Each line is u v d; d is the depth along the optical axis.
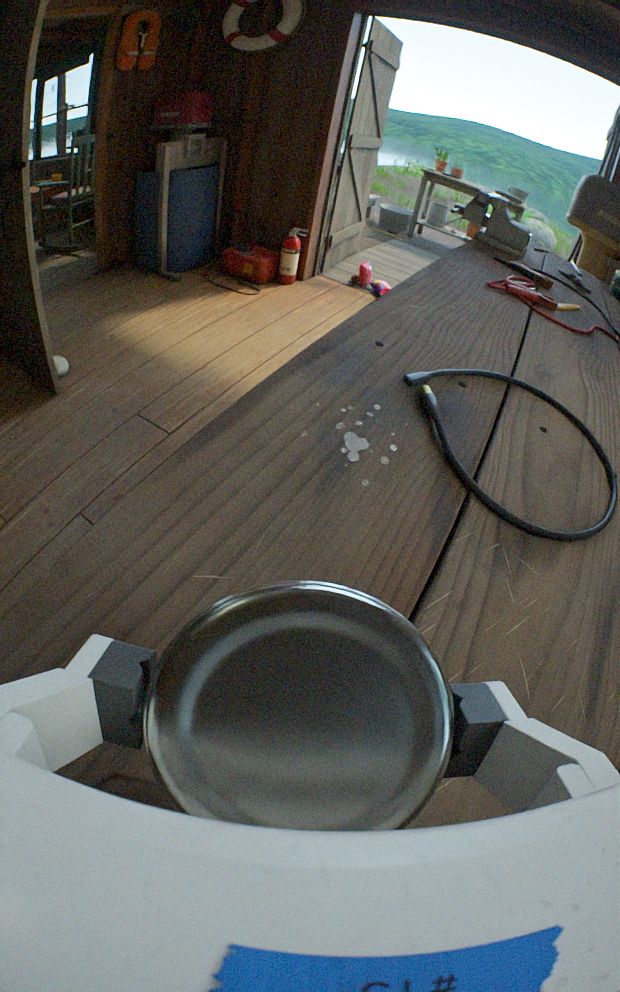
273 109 1.864
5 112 0.665
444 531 0.270
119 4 0.883
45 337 1.353
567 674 0.210
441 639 0.220
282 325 2.135
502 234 0.842
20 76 0.542
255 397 0.327
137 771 0.151
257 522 0.254
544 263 0.882
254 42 1.396
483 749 0.071
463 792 0.162
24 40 0.421
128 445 1.460
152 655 0.079
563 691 0.202
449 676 0.206
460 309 0.512
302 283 2.535
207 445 0.287
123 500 0.248
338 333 0.410
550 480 0.320
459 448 0.325
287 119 1.887
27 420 1.462
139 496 0.252
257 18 1.346
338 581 0.236
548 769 0.058
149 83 1.612
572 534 0.277
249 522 0.253
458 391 0.378
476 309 0.525
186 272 2.475
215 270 2.532
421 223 3.628
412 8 0.985
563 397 0.416
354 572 0.241
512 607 0.238
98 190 1.989
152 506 0.249
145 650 0.079
